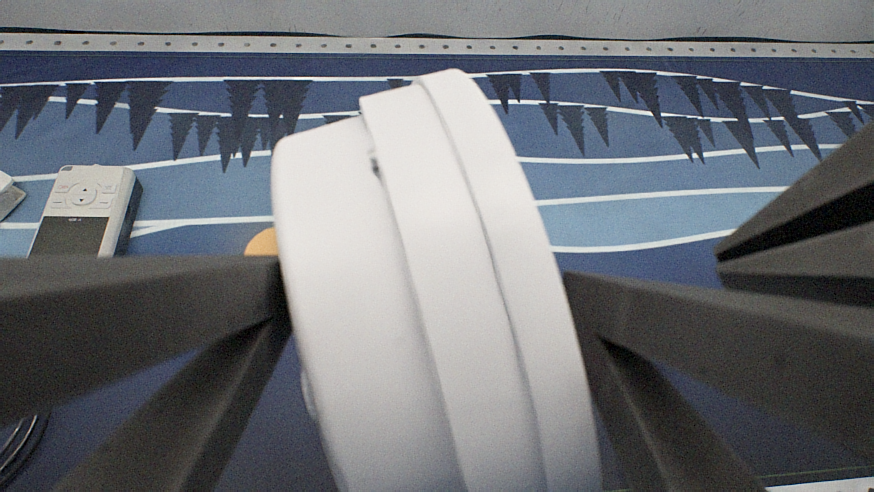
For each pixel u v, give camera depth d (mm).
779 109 592
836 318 55
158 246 440
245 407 85
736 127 572
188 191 469
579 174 519
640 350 80
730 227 504
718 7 613
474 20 589
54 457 356
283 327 99
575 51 611
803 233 92
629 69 603
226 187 475
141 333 55
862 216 88
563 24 612
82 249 400
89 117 500
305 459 369
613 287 89
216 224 455
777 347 54
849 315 57
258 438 373
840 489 392
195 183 474
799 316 55
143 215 453
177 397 78
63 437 362
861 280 78
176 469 69
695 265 479
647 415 82
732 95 597
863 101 612
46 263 57
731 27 639
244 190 475
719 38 734
